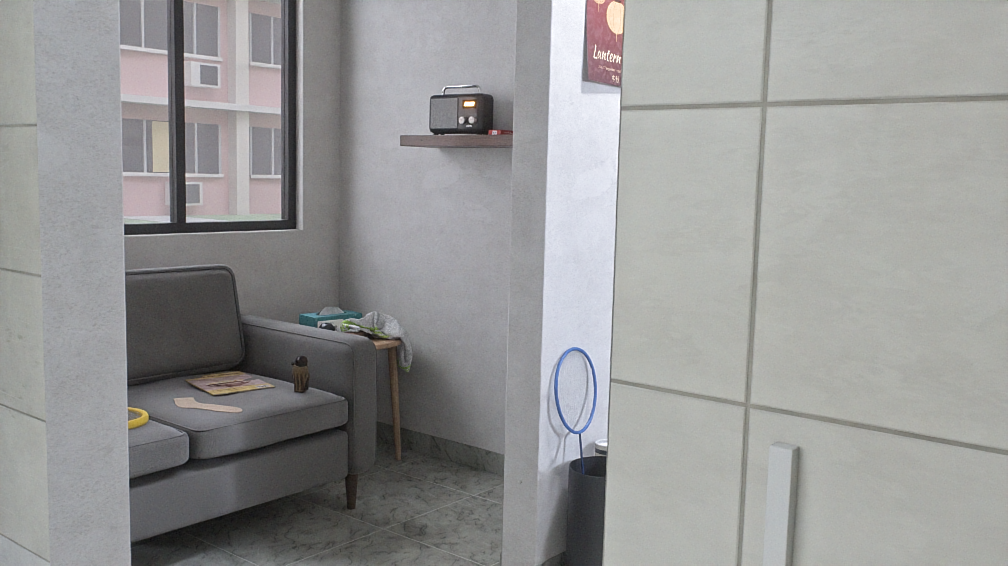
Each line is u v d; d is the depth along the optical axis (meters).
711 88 0.637
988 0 0.528
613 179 2.736
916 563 0.575
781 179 0.611
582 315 2.675
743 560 0.647
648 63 0.665
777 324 0.619
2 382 1.364
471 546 2.944
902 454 0.575
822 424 0.605
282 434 2.877
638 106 0.675
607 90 2.670
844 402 0.595
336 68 4.046
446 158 3.713
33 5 1.225
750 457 0.638
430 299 3.823
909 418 0.571
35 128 1.245
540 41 2.467
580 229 2.629
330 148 4.060
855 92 0.577
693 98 0.646
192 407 2.825
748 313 0.632
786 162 0.608
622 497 0.706
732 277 0.637
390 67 3.871
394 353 3.750
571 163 2.567
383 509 3.247
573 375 2.667
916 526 0.573
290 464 2.950
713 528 0.660
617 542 0.711
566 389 2.646
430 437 3.871
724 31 0.628
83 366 1.322
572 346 2.650
